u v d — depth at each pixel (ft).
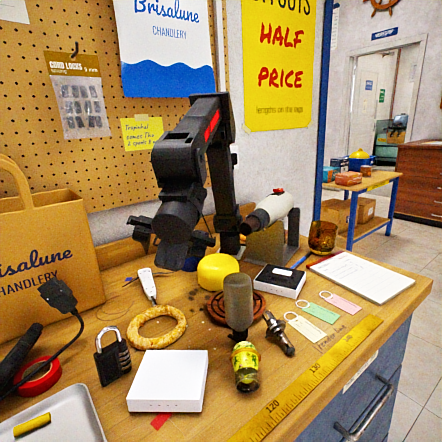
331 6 3.876
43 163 2.207
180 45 2.445
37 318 1.898
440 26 10.997
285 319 1.898
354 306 1.981
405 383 4.571
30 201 1.723
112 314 2.032
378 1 12.392
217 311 1.933
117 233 2.769
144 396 1.307
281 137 3.895
